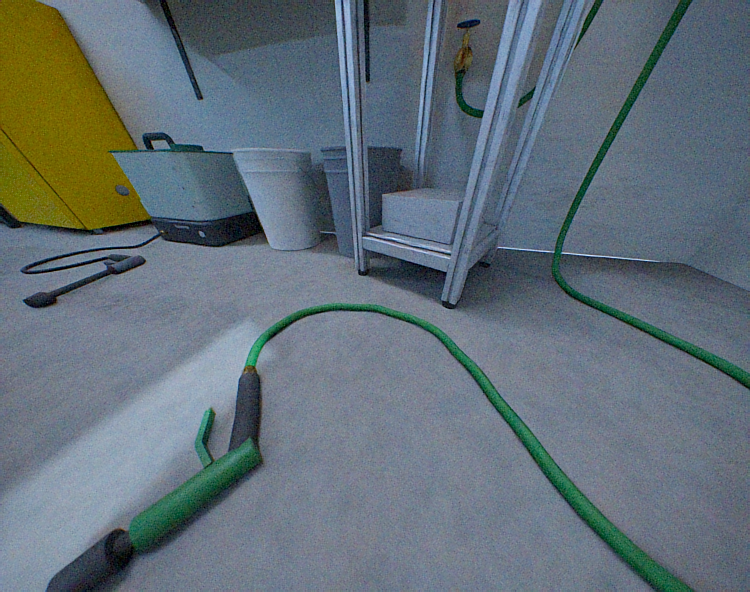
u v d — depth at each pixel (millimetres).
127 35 892
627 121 635
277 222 834
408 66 702
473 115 650
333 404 326
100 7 861
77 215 1050
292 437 286
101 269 750
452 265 474
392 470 255
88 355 410
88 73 1008
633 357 405
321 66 767
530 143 535
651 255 806
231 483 236
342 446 277
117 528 215
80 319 507
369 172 639
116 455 269
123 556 191
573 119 664
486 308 544
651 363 393
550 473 242
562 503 230
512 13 260
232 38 795
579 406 323
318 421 304
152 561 197
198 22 796
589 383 357
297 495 236
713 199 676
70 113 981
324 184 1016
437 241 534
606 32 558
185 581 187
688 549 203
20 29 841
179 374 373
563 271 733
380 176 662
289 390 346
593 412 315
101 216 1124
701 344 434
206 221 893
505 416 299
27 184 961
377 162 633
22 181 959
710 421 304
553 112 667
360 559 198
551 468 243
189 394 340
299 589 184
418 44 667
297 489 240
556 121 677
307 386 352
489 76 663
